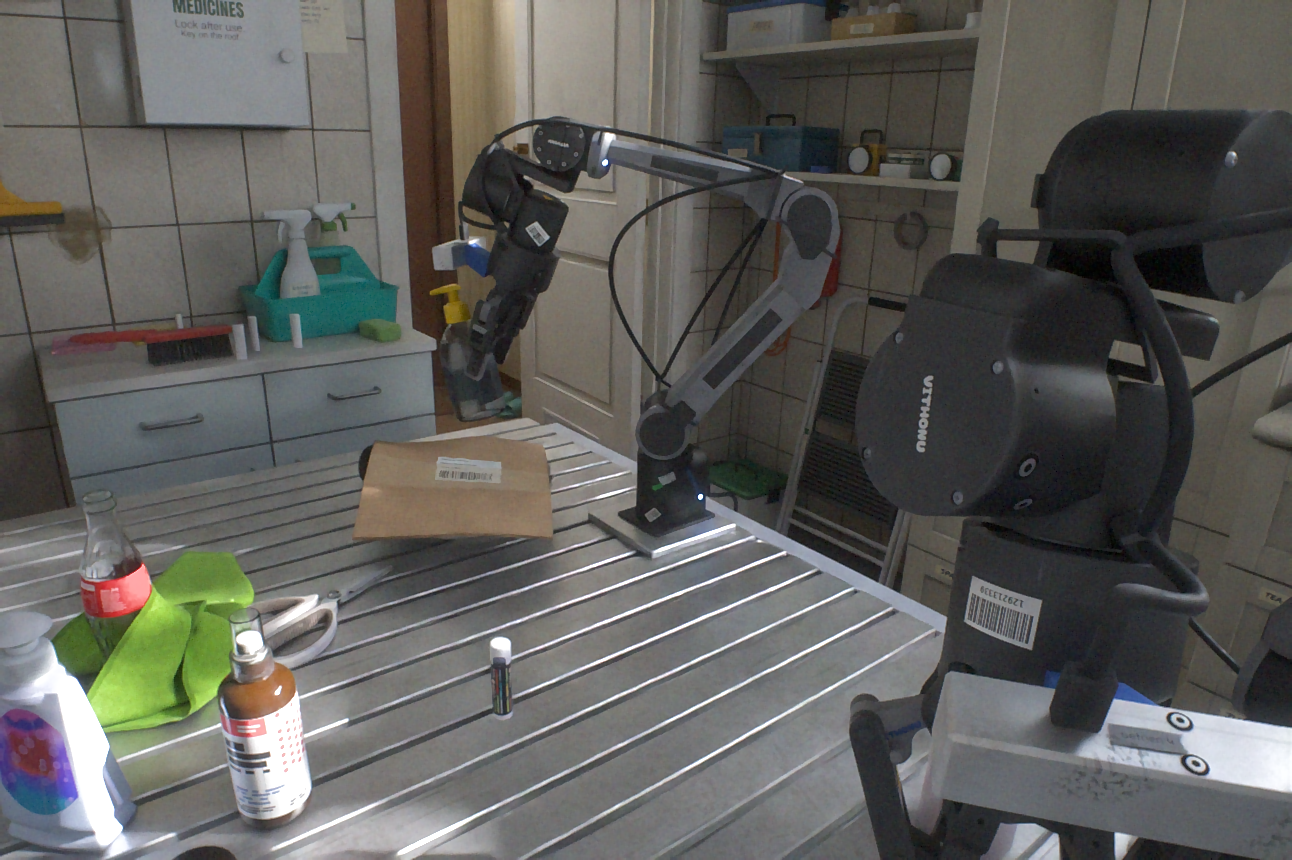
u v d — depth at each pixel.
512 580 0.869
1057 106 1.509
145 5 1.492
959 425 0.220
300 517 0.996
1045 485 0.222
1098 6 1.415
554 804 0.571
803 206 0.829
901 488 0.236
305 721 0.643
